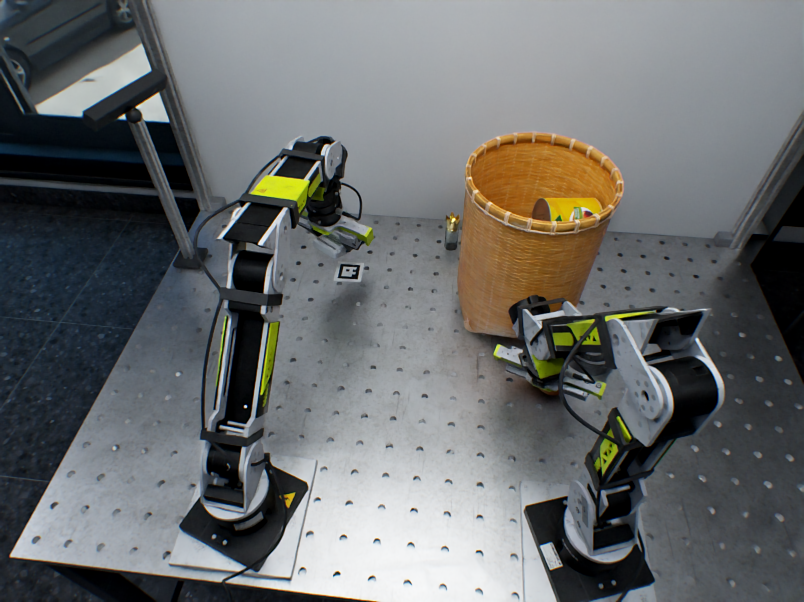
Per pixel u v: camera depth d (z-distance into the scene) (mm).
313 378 1026
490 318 1030
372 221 1326
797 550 821
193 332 1099
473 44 1010
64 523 849
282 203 753
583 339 571
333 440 950
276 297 754
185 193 2418
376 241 1278
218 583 799
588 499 698
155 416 973
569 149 990
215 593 1466
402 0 967
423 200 1291
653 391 512
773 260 2304
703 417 536
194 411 980
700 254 1247
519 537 834
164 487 887
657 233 1288
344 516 856
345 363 1051
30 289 2204
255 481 774
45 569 1506
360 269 1217
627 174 1179
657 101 1053
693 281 1191
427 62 1045
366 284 1186
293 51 1057
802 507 864
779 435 947
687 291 1172
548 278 917
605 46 988
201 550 811
